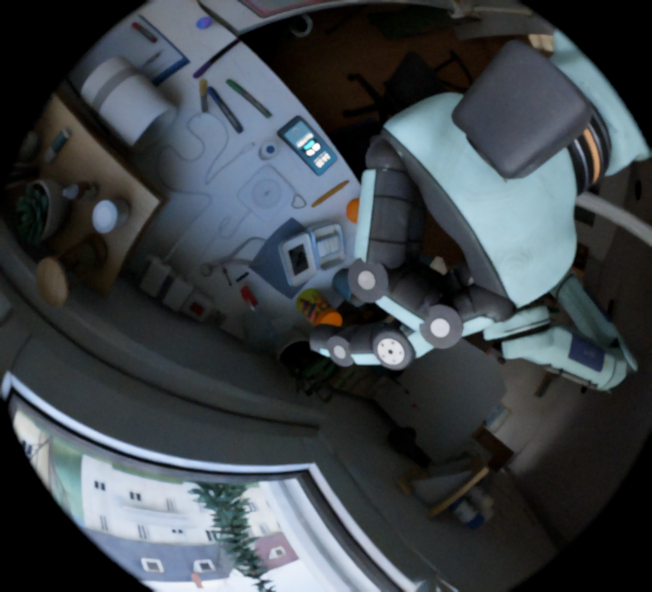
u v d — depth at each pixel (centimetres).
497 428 261.5
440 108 5.9
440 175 6.4
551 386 229.5
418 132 6.4
